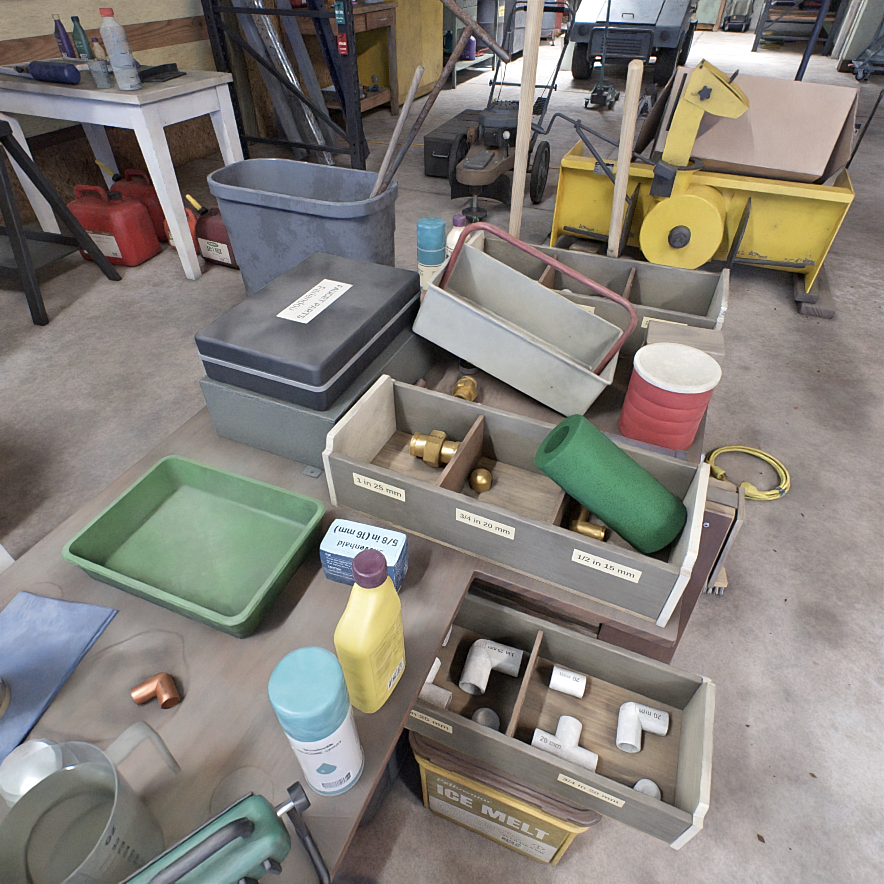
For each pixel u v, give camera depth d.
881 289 2.748
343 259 1.096
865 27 7.060
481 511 0.748
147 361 2.253
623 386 1.138
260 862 0.428
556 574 0.763
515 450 0.926
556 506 0.760
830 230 2.391
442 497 0.764
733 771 1.145
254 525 0.859
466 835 1.061
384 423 0.966
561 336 1.154
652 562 0.677
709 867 1.026
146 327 2.451
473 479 0.897
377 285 1.013
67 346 2.333
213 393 0.942
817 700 1.253
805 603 1.437
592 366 1.173
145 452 1.852
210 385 0.932
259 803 0.444
